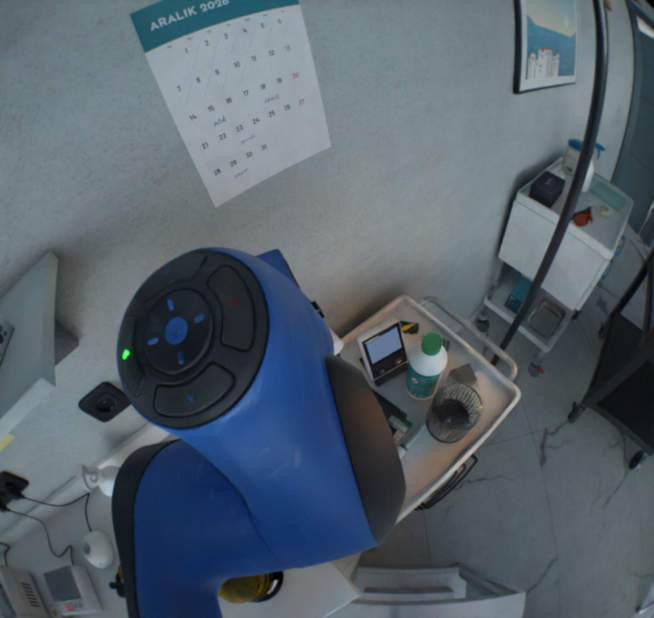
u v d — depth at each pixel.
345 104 0.423
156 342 0.105
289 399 0.110
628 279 1.572
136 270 0.395
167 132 0.307
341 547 0.121
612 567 0.676
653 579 0.423
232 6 0.233
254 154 0.396
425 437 0.607
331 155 0.475
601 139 1.062
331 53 0.348
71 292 0.344
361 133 0.478
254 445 0.105
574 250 0.850
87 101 0.221
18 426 0.370
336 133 0.451
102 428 0.515
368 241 0.675
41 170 0.231
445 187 0.723
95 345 0.414
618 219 0.810
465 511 1.118
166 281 0.111
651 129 1.134
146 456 0.159
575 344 1.432
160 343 0.104
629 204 0.850
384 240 0.708
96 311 0.386
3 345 0.197
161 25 0.208
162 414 0.100
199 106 0.307
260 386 0.099
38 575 0.398
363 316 0.865
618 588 0.565
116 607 0.383
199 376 0.097
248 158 0.395
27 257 0.273
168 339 0.105
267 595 0.408
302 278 0.622
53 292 0.255
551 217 0.866
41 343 0.193
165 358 0.102
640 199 1.609
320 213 0.543
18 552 0.432
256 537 0.120
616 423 0.979
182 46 0.242
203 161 0.359
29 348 0.192
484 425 0.593
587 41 0.624
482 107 0.605
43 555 0.443
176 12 0.205
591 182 0.957
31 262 0.281
